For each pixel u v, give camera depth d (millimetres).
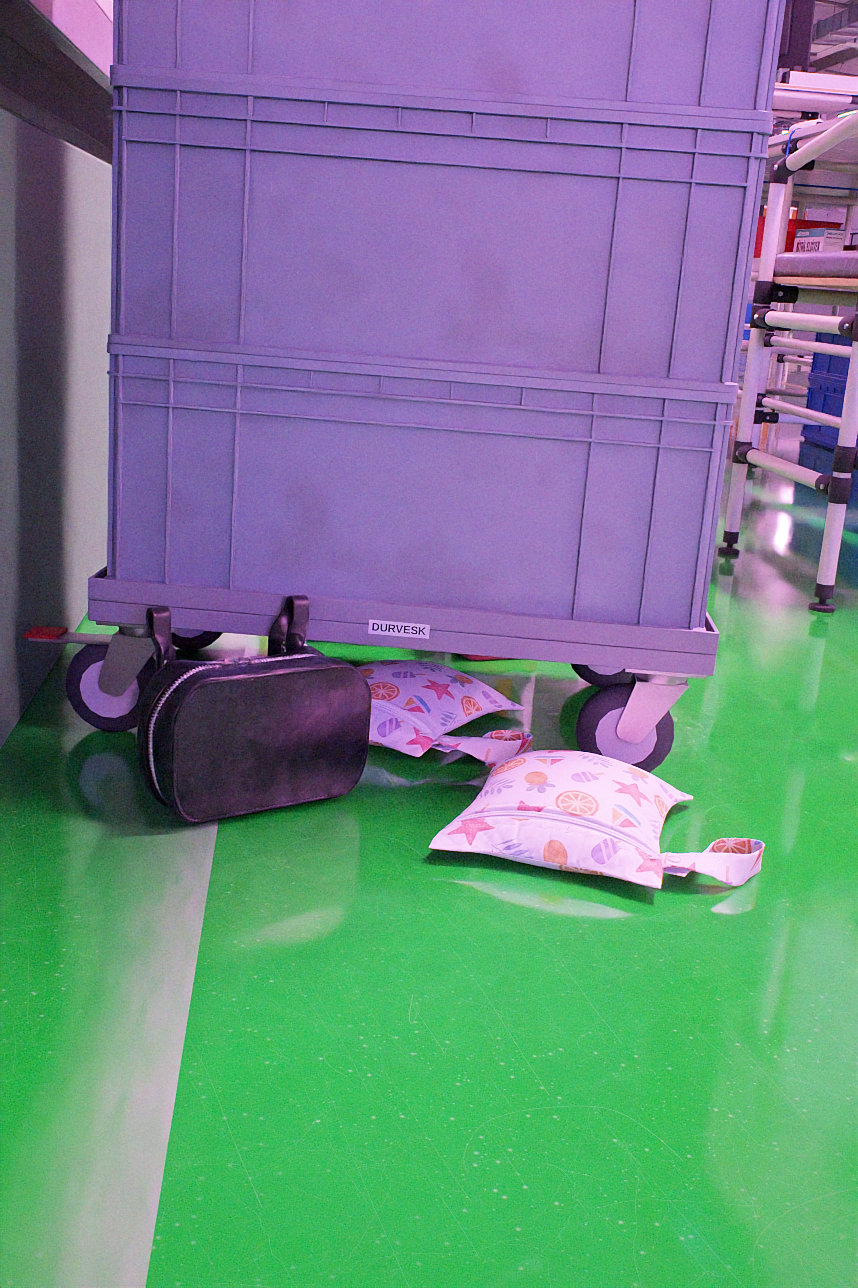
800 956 1050
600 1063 884
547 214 1248
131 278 1285
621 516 1312
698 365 1273
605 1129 815
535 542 1324
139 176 1261
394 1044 887
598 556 1323
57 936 993
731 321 1256
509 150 1236
